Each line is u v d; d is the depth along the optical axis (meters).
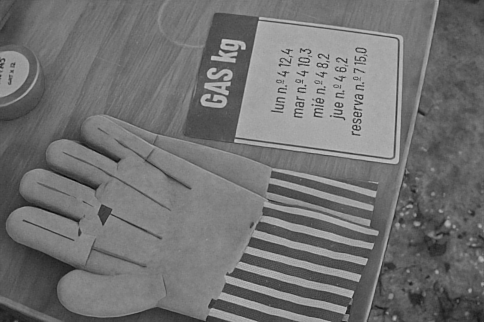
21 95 0.469
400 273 1.157
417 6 0.537
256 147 0.471
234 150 0.471
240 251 0.399
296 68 0.505
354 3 0.539
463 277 1.148
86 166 0.428
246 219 0.410
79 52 0.519
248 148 0.471
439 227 1.195
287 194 0.435
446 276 1.150
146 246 0.399
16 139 0.479
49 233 0.404
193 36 0.524
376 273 0.423
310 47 0.515
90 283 0.389
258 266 0.396
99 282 0.392
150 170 0.428
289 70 0.504
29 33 0.532
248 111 0.486
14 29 0.535
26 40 0.528
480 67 1.383
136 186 0.420
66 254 0.399
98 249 0.399
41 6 0.547
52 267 0.428
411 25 0.526
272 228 0.407
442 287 1.140
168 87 0.499
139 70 0.508
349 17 0.531
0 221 0.446
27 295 0.418
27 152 0.473
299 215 0.411
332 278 0.390
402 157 0.465
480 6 1.470
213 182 0.426
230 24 0.528
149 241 0.401
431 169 1.259
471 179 1.247
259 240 0.404
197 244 0.401
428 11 0.534
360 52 0.512
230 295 0.384
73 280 0.389
